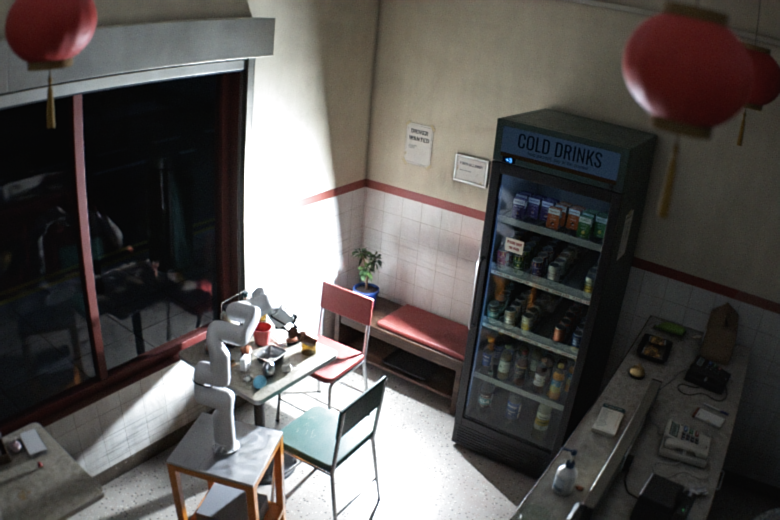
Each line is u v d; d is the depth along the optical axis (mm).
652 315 3558
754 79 2248
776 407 3231
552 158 2971
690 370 2892
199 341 3609
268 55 3107
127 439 3210
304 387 4272
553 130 2933
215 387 2597
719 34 978
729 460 3483
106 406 3032
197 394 2572
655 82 1034
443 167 4092
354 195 4411
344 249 4497
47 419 2758
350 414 2796
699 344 3263
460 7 3693
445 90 3923
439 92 3950
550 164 2986
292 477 3436
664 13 1049
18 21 1366
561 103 3529
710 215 3212
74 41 1475
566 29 3374
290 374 3098
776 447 3278
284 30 3372
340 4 3684
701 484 2194
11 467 2156
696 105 1015
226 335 2513
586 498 1990
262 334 3264
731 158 3057
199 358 3132
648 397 2579
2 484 2055
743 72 984
